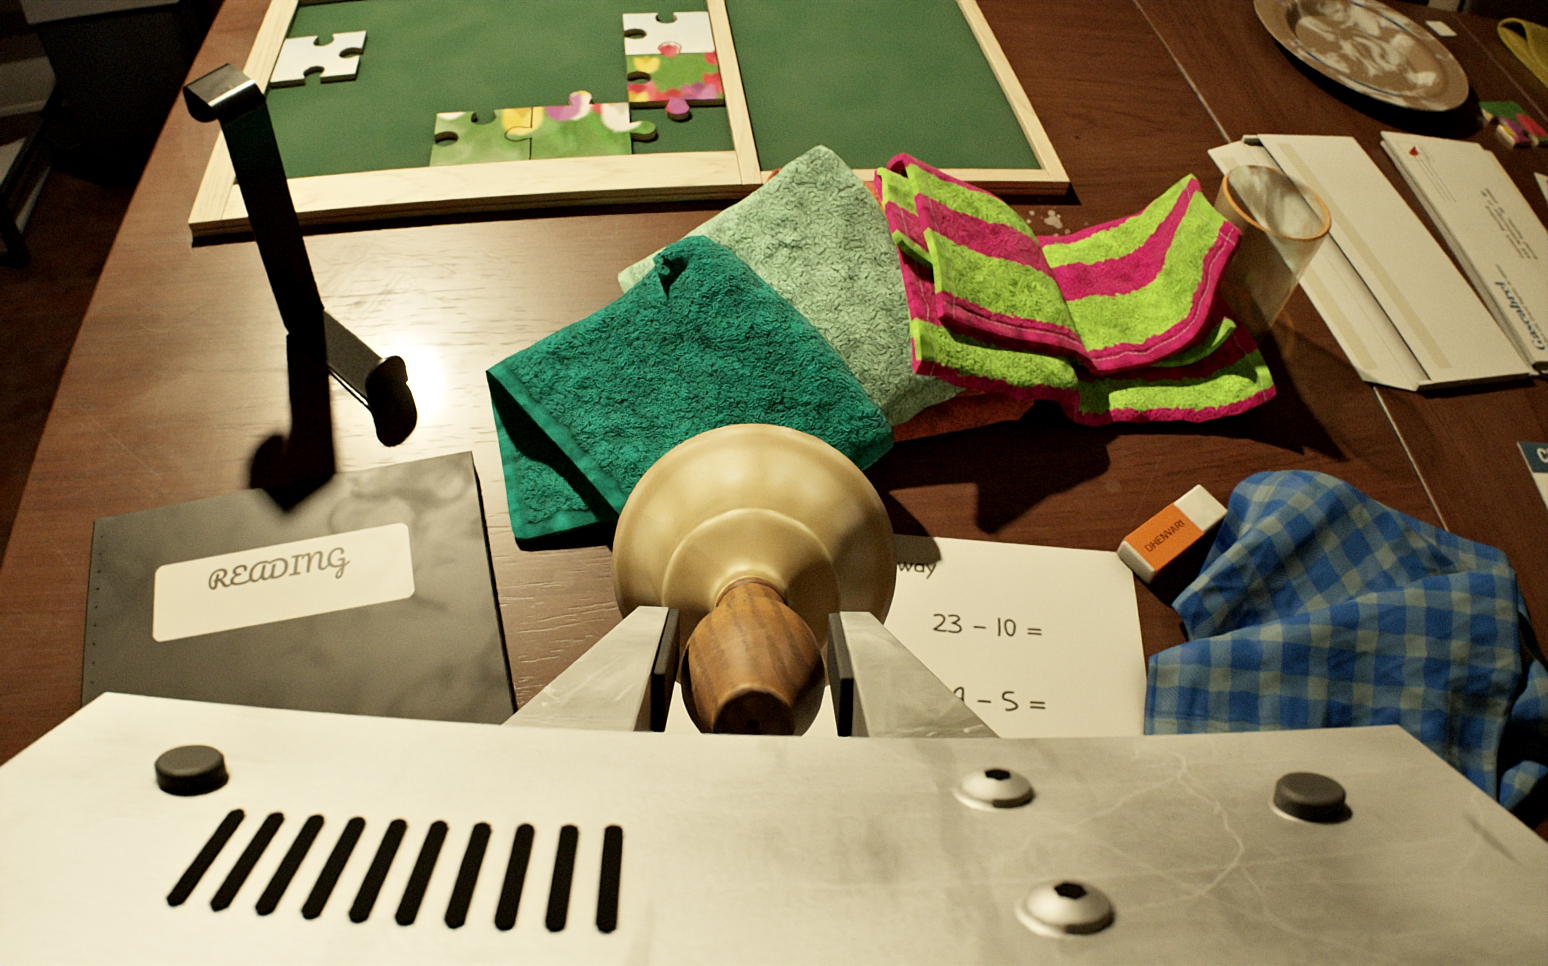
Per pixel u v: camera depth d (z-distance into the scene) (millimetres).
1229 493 547
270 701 432
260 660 443
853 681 167
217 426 530
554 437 509
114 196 1775
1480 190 734
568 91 708
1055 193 681
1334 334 627
